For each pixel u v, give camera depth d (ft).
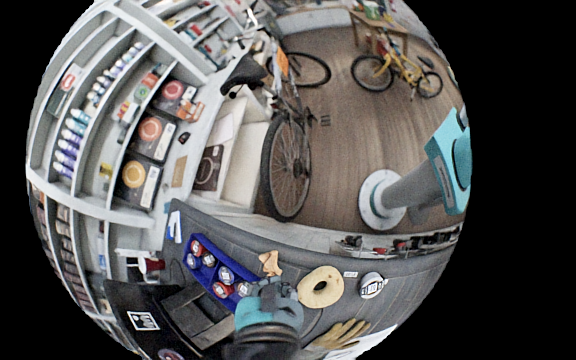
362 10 1.628
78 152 1.137
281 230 2.349
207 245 1.200
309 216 3.366
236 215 2.967
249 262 1.033
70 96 0.714
